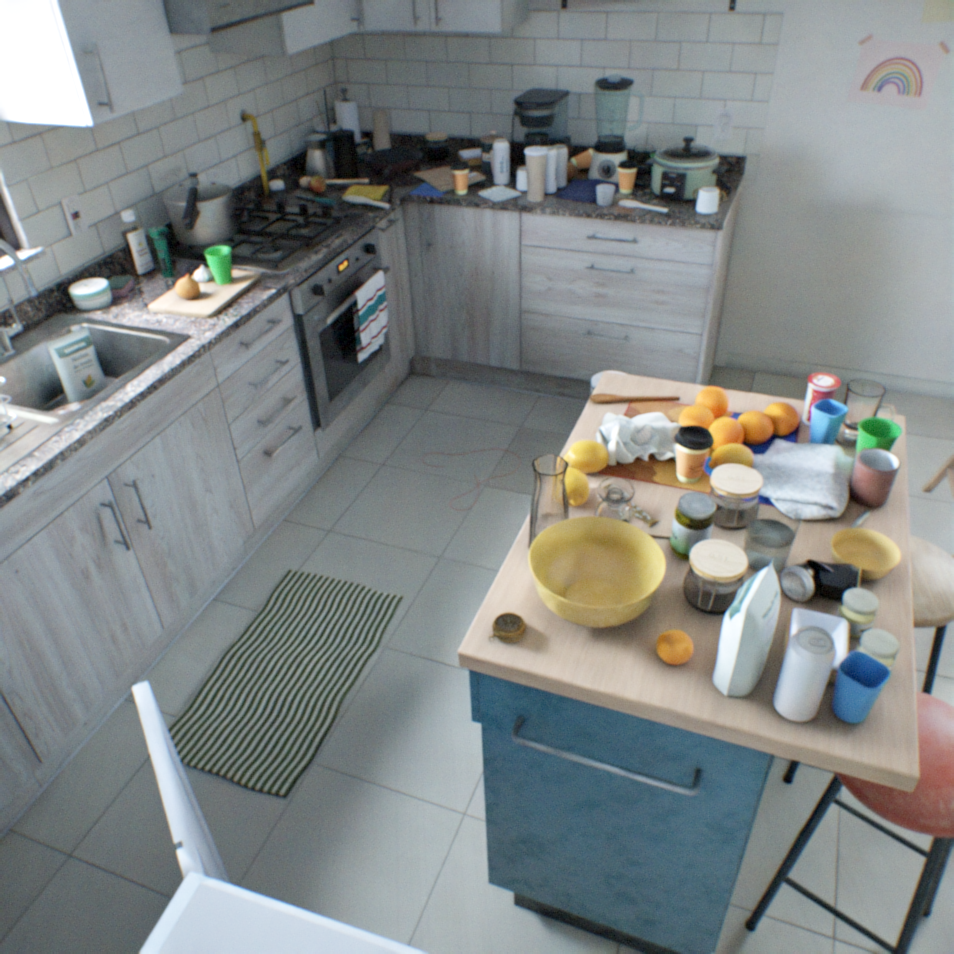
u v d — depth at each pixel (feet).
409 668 8.452
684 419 6.223
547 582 5.023
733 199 10.559
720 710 4.328
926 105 10.195
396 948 3.246
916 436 11.416
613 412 6.679
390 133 12.869
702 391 6.456
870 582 5.037
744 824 4.768
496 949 6.239
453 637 8.767
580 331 11.553
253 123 10.855
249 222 10.258
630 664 4.595
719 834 4.908
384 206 10.688
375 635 8.783
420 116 12.629
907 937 5.290
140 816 7.231
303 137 12.283
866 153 10.744
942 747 5.080
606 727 4.720
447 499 10.670
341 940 3.261
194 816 4.480
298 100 11.988
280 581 9.503
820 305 12.063
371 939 3.279
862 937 6.214
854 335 12.132
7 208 8.043
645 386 6.987
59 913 6.580
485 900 6.536
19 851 7.011
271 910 3.365
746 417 6.134
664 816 5.004
